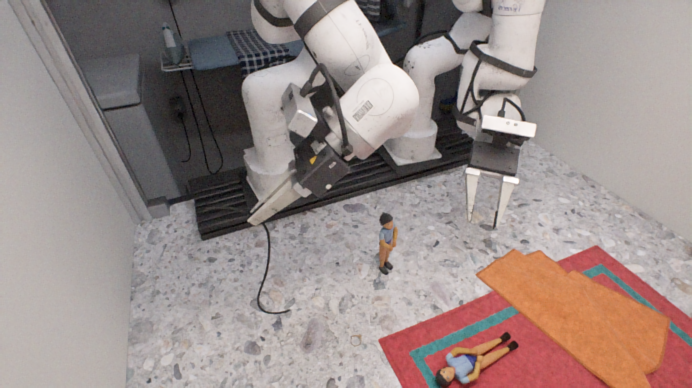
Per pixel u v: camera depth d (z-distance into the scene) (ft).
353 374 1.866
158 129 5.289
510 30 1.961
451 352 1.865
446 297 2.211
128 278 2.305
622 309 2.102
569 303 2.064
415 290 2.255
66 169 1.863
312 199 2.722
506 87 2.159
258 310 2.166
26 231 1.377
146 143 4.867
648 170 2.648
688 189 2.444
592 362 1.858
